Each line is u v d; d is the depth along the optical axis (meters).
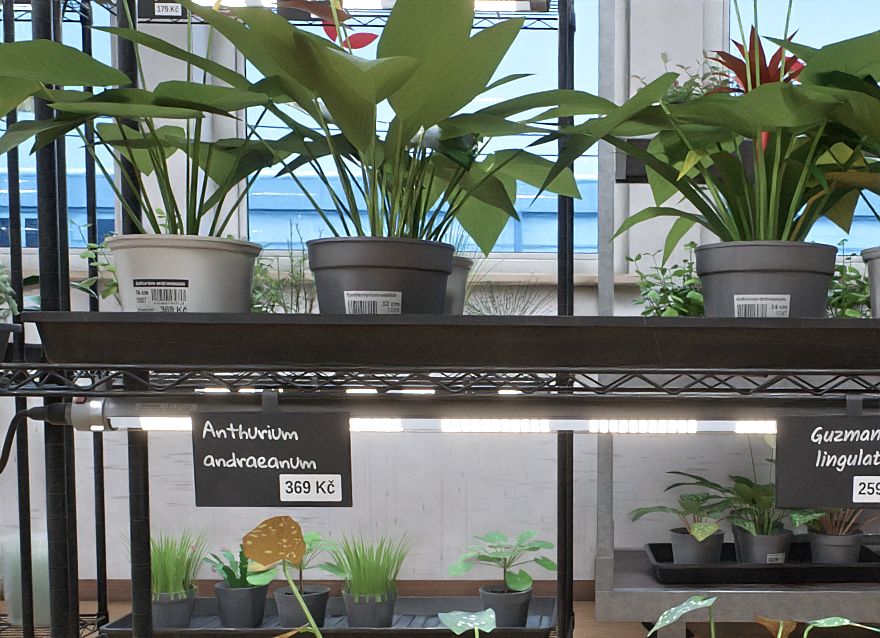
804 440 0.874
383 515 3.190
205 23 2.347
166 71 3.087
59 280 1.159
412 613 2.425
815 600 2.326
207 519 3.177
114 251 0.919
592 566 3.218
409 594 3.202
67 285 2.069
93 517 3.167
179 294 0.903
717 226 1.065
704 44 3.261
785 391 1.194
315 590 2.300
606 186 2.257
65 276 2.065
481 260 3.286
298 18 2.044
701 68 3.128
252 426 0.860
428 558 3.203
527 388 1.185
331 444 0.864
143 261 0.898
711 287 0.940
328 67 0.849
